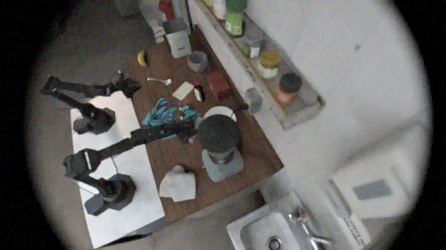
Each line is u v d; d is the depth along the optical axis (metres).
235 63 0.903
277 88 0.453
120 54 2.575
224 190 0.844
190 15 1.414
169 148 0.947
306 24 0.382
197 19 1.257
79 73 2.434
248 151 0.931
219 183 0.860
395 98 0.261
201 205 0.815
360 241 0.465
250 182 0.859
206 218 1.563
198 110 1.052
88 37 2.839
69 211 1.569
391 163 0.213
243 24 0.583
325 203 0.602
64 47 2.768
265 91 0.502
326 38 0.347
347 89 0.351
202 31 1.263
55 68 2.527
